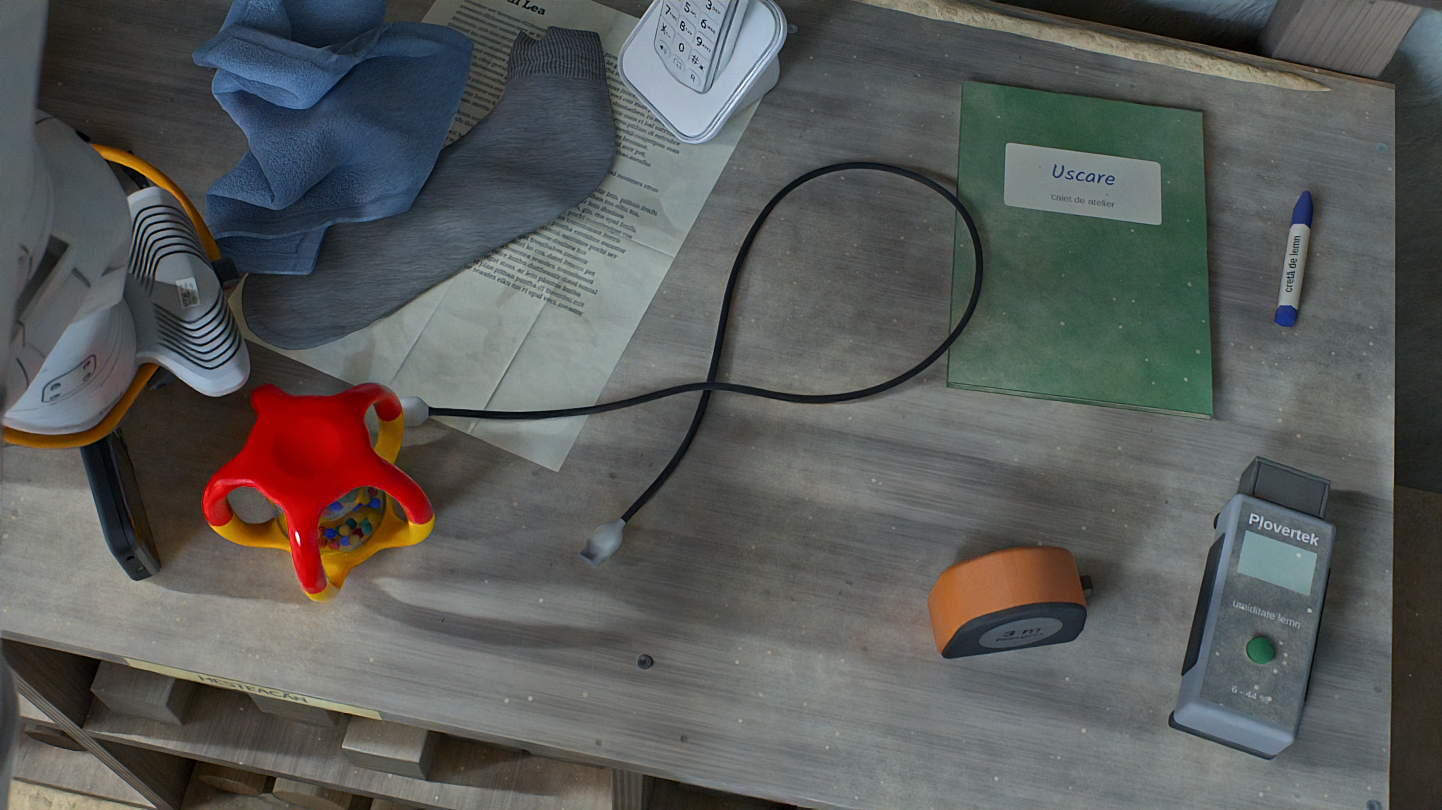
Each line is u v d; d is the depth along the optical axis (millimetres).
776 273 917
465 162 929
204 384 658
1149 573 851
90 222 491
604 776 1056
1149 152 967
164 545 818
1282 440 893
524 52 956
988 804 790
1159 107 983
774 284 914
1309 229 948
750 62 919
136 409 850
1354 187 976
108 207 498
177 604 804
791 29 997
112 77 945
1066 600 778
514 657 805
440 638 807
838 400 880
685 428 869
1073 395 888
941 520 856
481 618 813
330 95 920
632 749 789
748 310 905
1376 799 805
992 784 794
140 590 806
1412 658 1504
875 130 967
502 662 804
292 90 905
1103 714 815
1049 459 877
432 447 853
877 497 859
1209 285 936
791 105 971
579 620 816
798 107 971
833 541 846
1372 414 905
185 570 812
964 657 823
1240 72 1005
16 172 233
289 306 881
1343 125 997
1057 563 787
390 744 1005
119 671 1012
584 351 885
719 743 793
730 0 873
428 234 908
